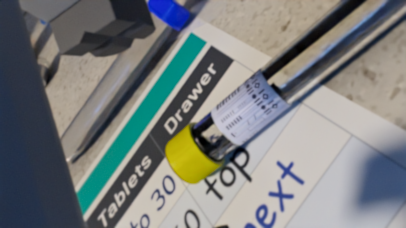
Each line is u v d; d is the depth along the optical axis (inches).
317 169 4.83
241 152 5.83
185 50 8.32
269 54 6.46
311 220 4.58
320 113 5.19
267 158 5.44
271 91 5.18
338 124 4.92
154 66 8.99
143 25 3.72
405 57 4.75
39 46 16.81
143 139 7.83
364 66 5.09
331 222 4.40
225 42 7.44
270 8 7.02
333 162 4.73
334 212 4.43
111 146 8.57
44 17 3.64
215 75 7.17
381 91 4.76
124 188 7.48
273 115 5.35
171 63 8.47
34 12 3.58
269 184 5.22
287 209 4.86
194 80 7.56
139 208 6.88
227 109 5.44
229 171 5.82
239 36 7.27
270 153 5.45
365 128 4.65
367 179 4.35
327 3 6.09
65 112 11.36
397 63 4.79
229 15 7.83
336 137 4.86
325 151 4.87
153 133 7.68
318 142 5.00
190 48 8.22
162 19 8.31
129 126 8.44
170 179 6.67
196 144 5.57
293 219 4.74
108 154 8.50
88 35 3.57
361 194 4.31
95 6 3.45
